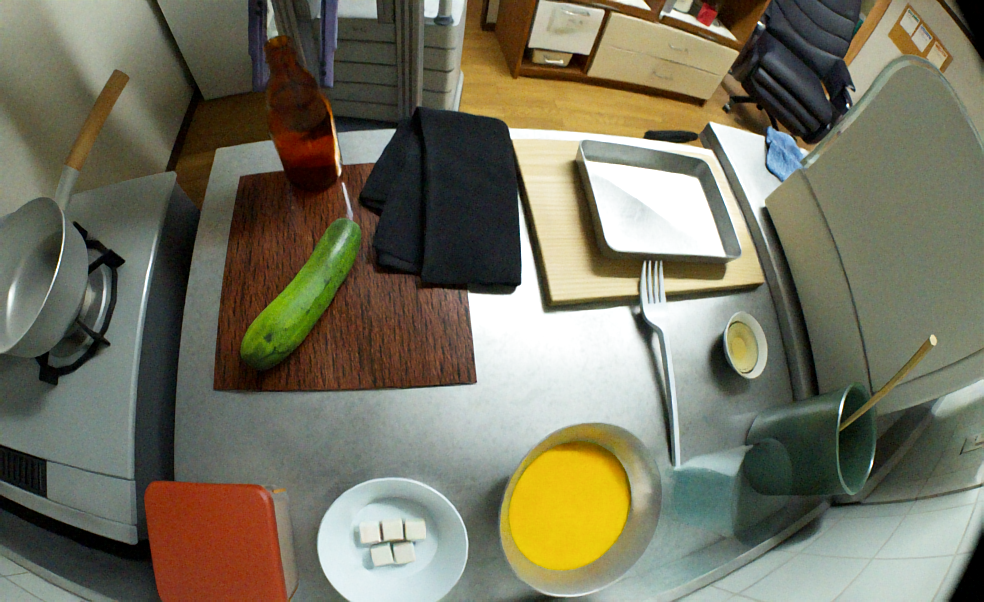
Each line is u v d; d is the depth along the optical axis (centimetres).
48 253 37.1
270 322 32.8
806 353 32.7
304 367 36.1
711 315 37.2
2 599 14.0
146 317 39.4
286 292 34.5
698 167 41.3
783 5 103.6
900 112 12.2
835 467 17.1
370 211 42.0
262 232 41.4
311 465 33.2
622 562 24.5
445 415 34.7
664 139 143.6
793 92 109.8
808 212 31.3
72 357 36.2
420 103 105.0
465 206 39.7
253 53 29.6
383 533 29.0
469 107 154.3
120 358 36.2
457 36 88.3
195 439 33.9
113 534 29.1
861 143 19.8
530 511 28.6
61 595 20.5
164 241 43.9
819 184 28.4
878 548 8.8
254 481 32.6
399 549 28.5
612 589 26.3
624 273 37.6
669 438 32.7
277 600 22.2
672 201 40.7
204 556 23.3
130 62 104.7
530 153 43.3
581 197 41.0
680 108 159.9
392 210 40.4
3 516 30.9
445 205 40.1
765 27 103.0
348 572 27.7
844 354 25.7
